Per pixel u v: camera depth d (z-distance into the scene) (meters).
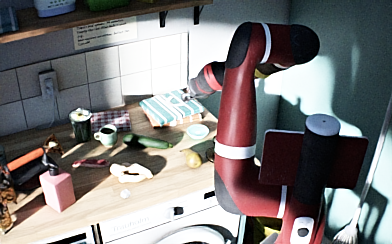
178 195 1.583
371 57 1.784
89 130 1.779
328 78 2.084
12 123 1.822
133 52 1.926
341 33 1.917
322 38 2.047
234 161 1.129
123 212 1.502
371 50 1.773
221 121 1.127
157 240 1.704
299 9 2.142
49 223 1.412
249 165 1.145
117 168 1.597
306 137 0.971
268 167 1.070
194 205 1.699
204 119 1.946
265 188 1.137
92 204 1.496
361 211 2.073
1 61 1.670
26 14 1.544
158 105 1.950
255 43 1.051
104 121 1.890
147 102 1.972
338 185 1.076
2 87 1.719
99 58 1.865
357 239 2.089
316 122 0.956
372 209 1.993
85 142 1.793
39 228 1.391
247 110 1.094
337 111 2.083
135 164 1.630
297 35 1.069
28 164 1.658
